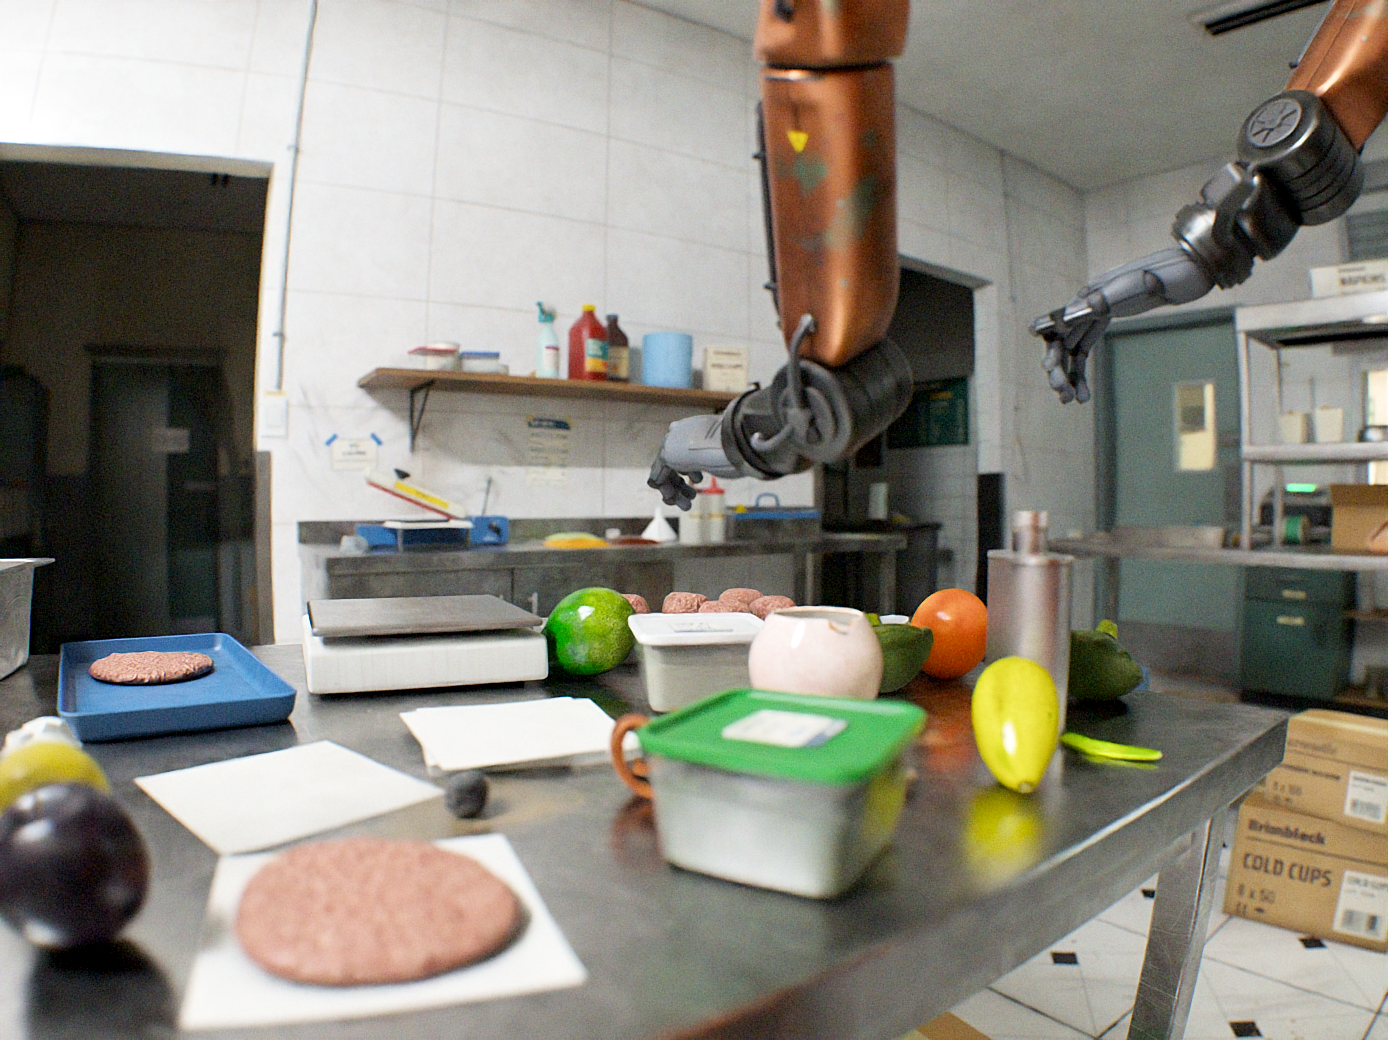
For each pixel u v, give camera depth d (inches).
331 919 10.17
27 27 70.93
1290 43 103.51
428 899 10.90
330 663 23.86
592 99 111.86
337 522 94.18
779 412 20.06
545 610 85.91
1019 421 167.01
